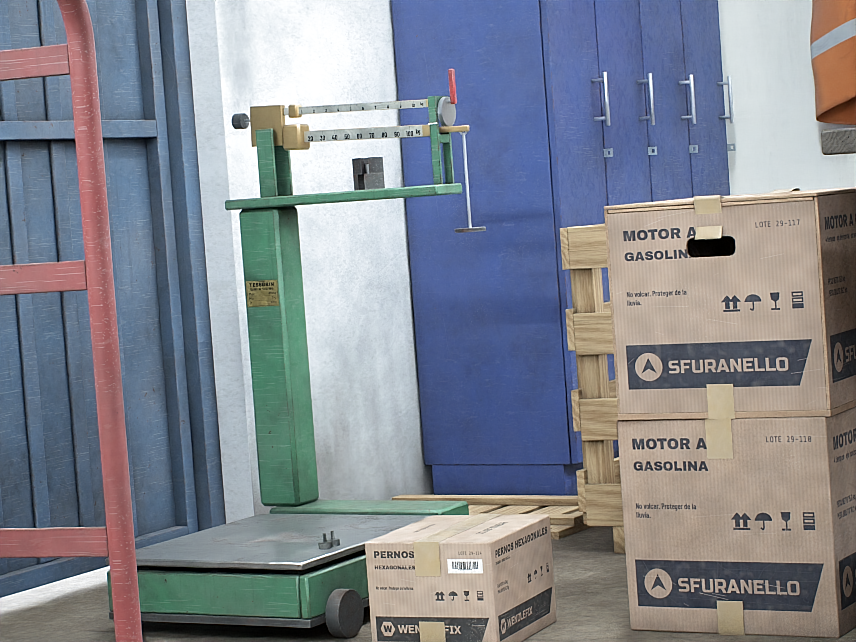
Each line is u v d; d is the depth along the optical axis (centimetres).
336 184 553.3
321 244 546.3
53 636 427.6
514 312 567.4
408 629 386.2
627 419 389.7
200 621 411.3
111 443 203.6
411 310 583.6
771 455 377.6
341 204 555.0
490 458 574.5
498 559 382.2
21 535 208.5
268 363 465.8
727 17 660.0
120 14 502.4
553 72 558.0
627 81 597.0
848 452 382.0
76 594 473.9
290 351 464.5
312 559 401.9
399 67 578.1
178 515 513.6
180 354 512.2
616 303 388.8
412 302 584.2
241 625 425.1
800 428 374.6
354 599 406.5
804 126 651.0
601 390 477.7
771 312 375.7
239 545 424.5
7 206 466.3
